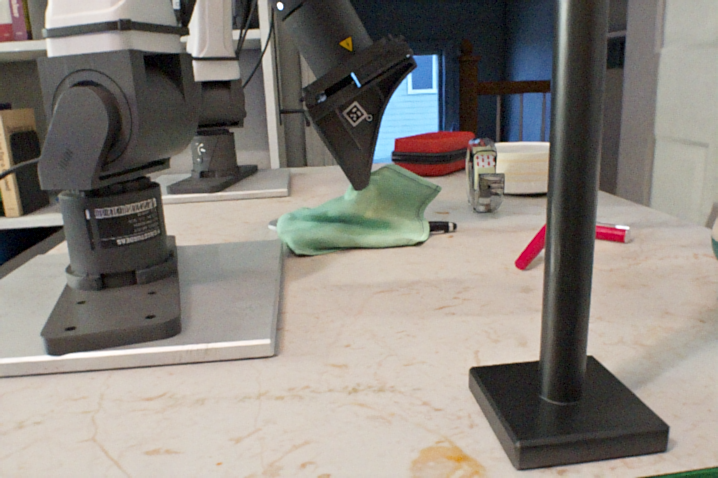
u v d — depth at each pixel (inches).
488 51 197.40
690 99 47.58
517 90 104.81
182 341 11.64
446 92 199.54
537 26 167.87
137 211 13.74
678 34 48.83
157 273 14.25
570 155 7.74
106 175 13.26
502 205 24.95
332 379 10.72
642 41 54.53
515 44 187.09
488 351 11.56
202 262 17.02
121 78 12.08
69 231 13.68
